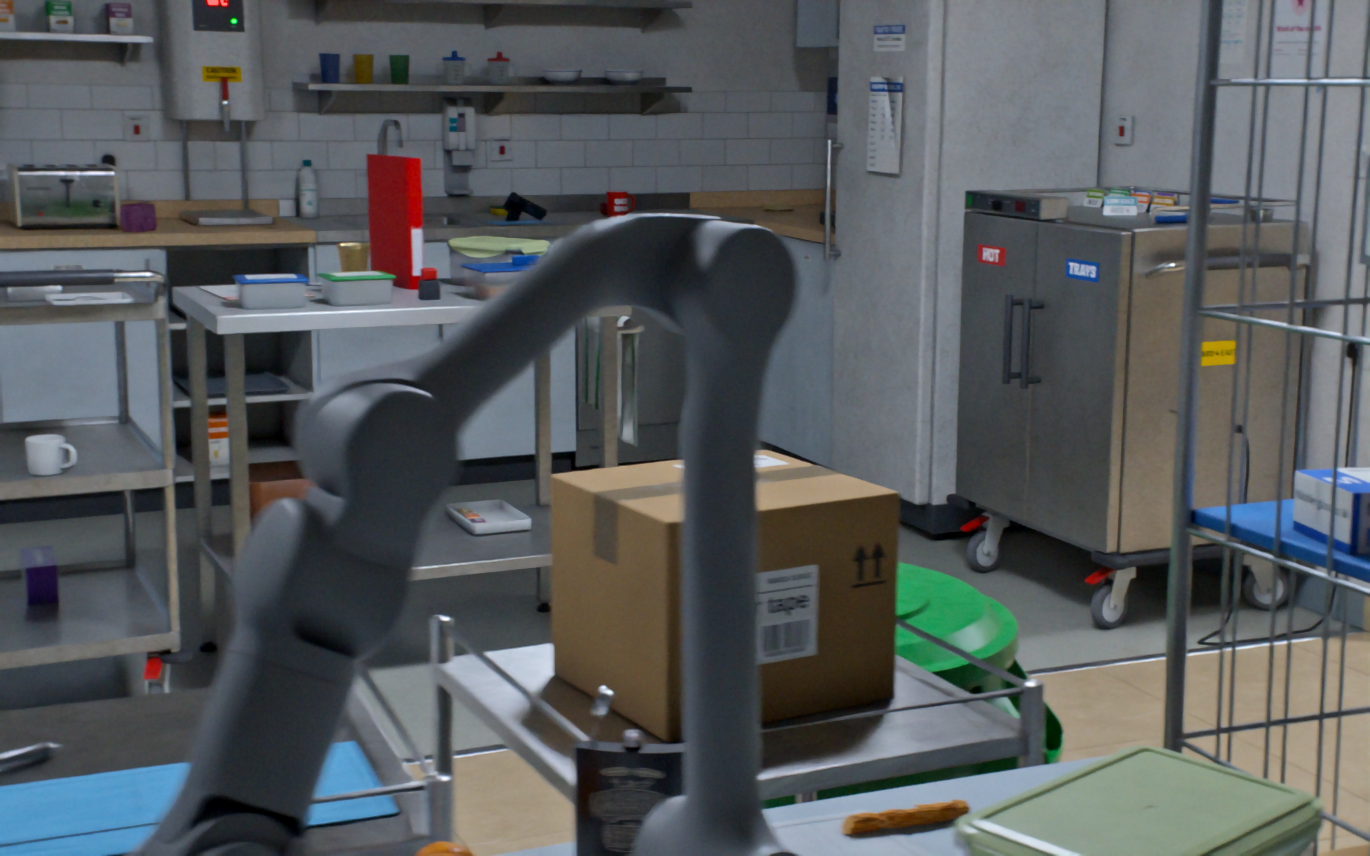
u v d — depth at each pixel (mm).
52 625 4558
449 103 7241
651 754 1468
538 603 5502
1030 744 1823
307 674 973
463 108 7258
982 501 5736
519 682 1822
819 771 1724
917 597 2703
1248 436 5308
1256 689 4813
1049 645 5146
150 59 6876
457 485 7019
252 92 6802
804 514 1822
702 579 1130
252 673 966
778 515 1807
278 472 4923
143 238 6351
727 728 1144
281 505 990
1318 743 2229
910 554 6081
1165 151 5972
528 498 6822
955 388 6157
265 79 7043
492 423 6966
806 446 6996
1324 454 5422
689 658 1147
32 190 6382
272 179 7104
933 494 6192
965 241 5730
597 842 1487
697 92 7722
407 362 1018
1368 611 5301
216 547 4896
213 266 7043
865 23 6275
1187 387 2385
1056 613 5445
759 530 1799
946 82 5965
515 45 7394
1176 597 2433
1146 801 1343
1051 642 5173
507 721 1842
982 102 6027
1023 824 1299
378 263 5068
